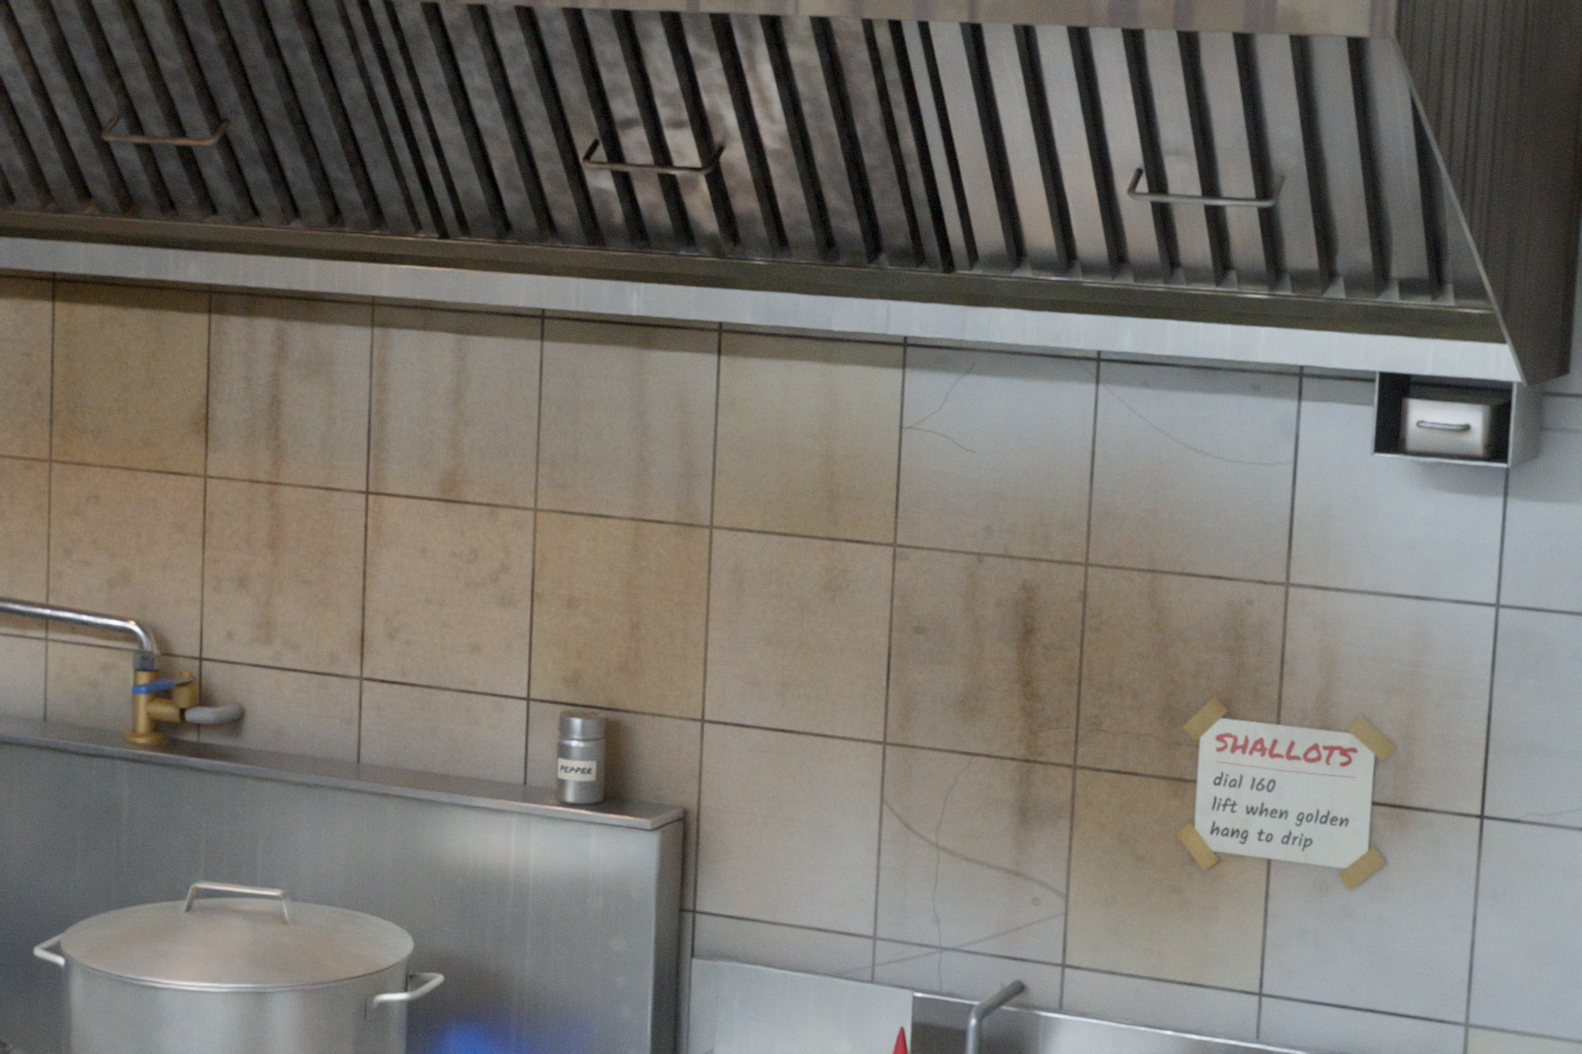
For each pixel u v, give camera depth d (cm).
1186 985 336.4
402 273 345.1
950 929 345.5
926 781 344.9
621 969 352.2
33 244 361.7
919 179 319.2
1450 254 304.0
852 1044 326.4
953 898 345.0
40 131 356.3
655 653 355.2
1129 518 334.0
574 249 340.7
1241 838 332.5
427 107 336.5
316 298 366.7
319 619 370.4
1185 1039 333.8
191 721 372.3
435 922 360.2
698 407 350.7
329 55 334.2
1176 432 331.4
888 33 308.2
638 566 355.0
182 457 375.1
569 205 337.4
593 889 352.6
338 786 360.6
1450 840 324.9
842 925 350.0
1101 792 337.9
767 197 329.3
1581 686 318.7
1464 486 321.1
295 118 343.1
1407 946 327.5
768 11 257.9
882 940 348.5
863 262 329.2
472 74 329.5
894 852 347.0
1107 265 318.8
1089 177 312.1
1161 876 336.3
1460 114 262.6
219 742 376.8
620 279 352.0
